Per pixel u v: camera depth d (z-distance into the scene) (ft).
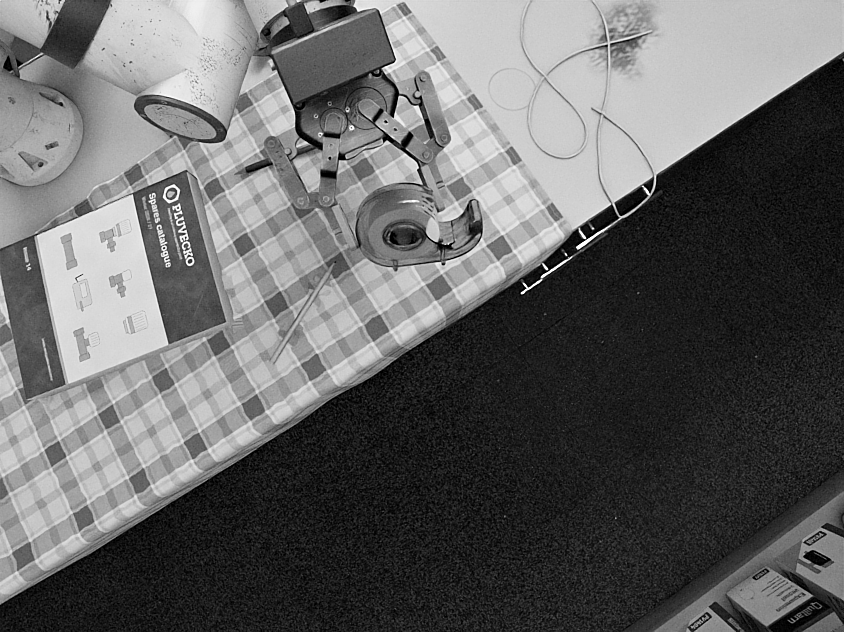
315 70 0.860
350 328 1.972
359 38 0.853
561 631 4.604
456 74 2.120
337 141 1.154
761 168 5.237
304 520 4.836
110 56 1.060
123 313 1.897
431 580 4.717
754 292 5.038
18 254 1.948
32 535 1.882
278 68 0.842
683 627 4.208
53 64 2.201
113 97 2.163
